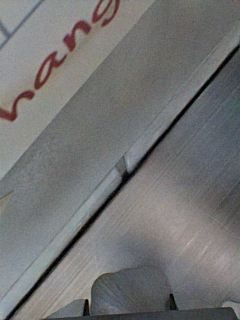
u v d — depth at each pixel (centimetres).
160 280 23.9
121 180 43.1
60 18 5.5
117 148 23.9
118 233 42.3
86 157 17.9
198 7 15.7
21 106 6.5
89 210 36.6
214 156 42.9
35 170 12.6
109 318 18.1
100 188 31.5
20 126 7.0
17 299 38.8
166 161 43.1
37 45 5.5
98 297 23.1
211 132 43.3
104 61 10.8
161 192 42.7
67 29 5.9
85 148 16.4
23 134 7.4
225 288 41.2
